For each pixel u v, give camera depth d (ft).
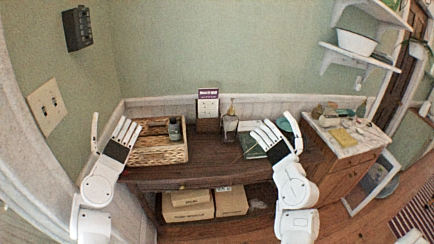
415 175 4.422
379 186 2.795
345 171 2.745
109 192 1.063
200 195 3.042
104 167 1.151
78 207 0.884
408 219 2.887
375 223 3.263
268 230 3.706
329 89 3.219
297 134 1.425
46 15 0.772
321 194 3.193
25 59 0.664
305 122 3.274
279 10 2.212
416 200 3.348
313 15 2.279
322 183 2.770
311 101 3.296
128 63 2.370
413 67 3.474
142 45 2.259
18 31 0.543
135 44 2.228
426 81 3.781
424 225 2.374
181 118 2.665
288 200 1.108
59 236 0.968
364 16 2.276
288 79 2.950
